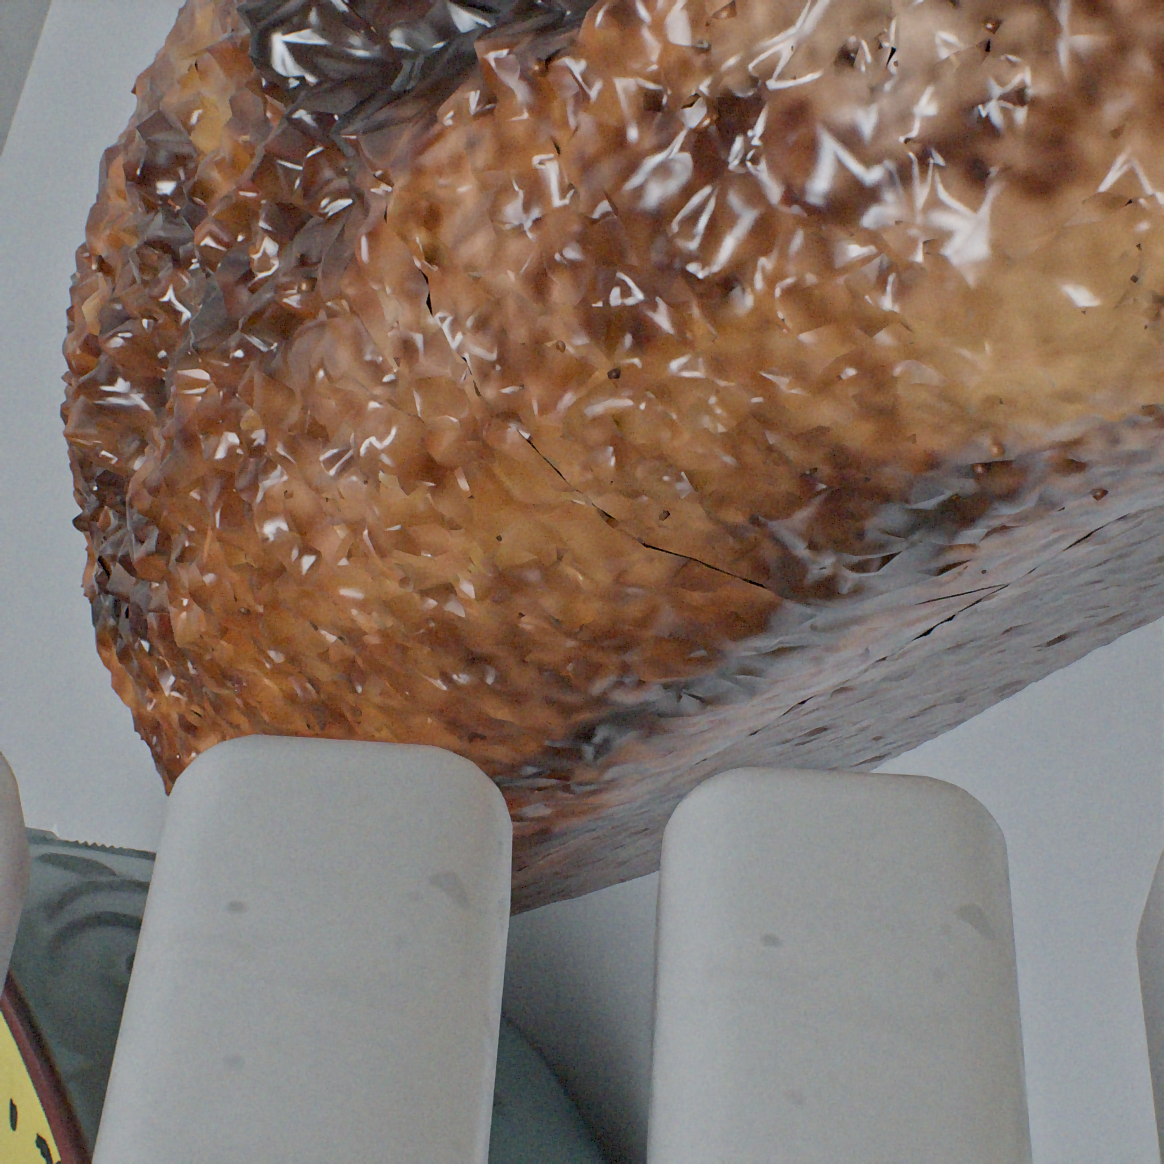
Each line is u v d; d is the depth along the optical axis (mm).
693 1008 97
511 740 175
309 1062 93
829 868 100
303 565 167
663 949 101
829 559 148
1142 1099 220
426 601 164
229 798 101
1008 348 130
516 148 141
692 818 103
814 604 153
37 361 433
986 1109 93
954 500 142
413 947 97
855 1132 92
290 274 156
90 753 430
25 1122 303
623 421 144
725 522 146
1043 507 144
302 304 157
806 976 97
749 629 155
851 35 129
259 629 176
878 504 143
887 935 98
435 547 158
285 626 174
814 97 130
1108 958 222
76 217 411
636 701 166
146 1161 90
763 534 146
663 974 100
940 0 128
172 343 177
